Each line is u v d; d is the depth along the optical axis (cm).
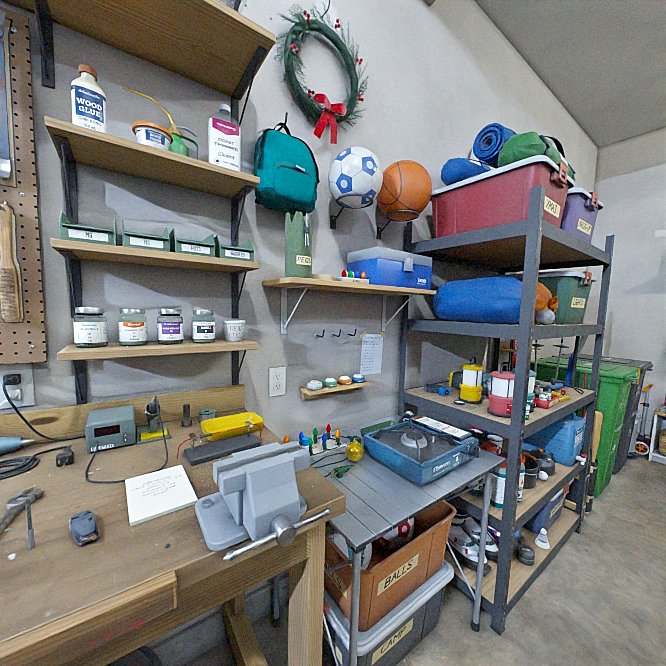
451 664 106.8
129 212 85.2
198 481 61.1
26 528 46.8
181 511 52.1
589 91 234.7
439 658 108.7
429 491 90.5
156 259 77.4
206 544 45.0
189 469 65.5
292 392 122.5
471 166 134.8
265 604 122.0
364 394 146.5
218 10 68.9
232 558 37.2
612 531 175.5
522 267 197.0
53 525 47.6
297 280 92.5
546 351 280.2
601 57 202.9
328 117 112.2
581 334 141.7
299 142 102.9
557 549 152.5
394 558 93.4
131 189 85.0
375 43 130.7
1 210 66.4
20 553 42.0
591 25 180.4
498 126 131.3
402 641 105.2
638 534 173.3
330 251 127.0
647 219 286.8
